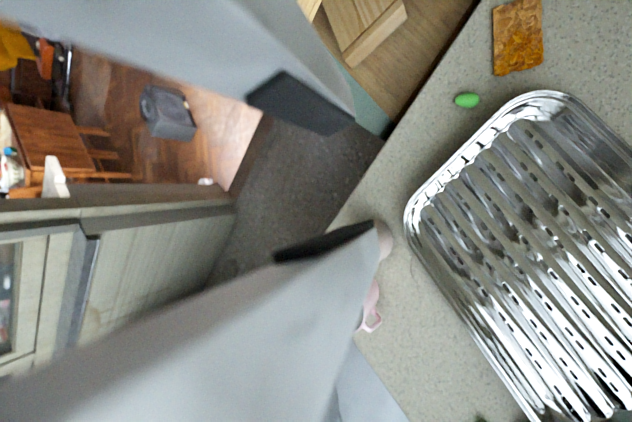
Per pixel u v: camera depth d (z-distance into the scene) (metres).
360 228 0.056
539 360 0.307
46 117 2.302
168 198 1.416
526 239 0.304
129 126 2.551
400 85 0.417
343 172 1.353
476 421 0.352
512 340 0.320
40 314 1.229
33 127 2.150
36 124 2.188
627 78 0.256
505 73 0.302
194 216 1.519
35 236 0.959
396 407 0.526
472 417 0.354
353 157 1.316
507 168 0.311
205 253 1.815
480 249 0.330
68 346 1.336
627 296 0.266
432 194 0.352
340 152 1.353
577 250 0.283
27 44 3.278
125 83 2.525
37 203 0.970
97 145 2.997
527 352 0.316
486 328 0.331
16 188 1.895
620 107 0.260
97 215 1.129
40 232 0.963
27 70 3.265
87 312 1.332
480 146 0.316
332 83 0.053
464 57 0.326
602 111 0.266
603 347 0.278
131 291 1.484
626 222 0.261
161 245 1.430
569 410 0.296
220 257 1.953
